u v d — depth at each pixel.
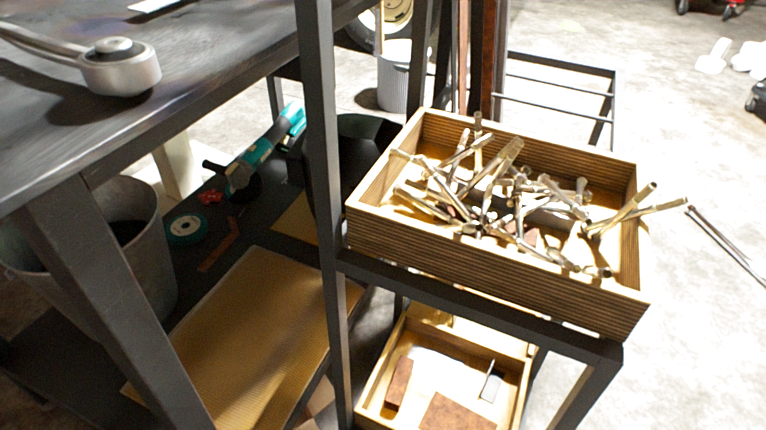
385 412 0.991
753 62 2.620
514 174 0.628
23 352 0.904
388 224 0.540
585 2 3.775
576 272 0.437
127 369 0.418
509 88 2.415
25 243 0.845
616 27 3.286
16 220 0.295
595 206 0.660
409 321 1.128
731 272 1.419
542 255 0.537
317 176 0.501
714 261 1.455
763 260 1.464
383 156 0.632
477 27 0.810
